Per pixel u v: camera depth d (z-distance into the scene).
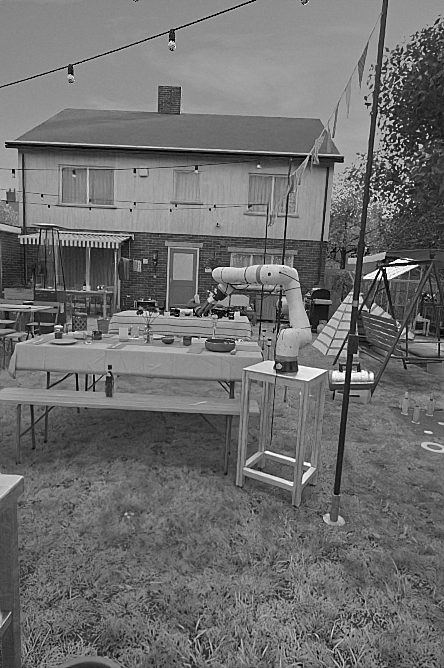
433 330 11.498
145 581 1.730
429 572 1.856
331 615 1.575
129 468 2.722
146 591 1.674
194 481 2.566
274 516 2.201
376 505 2.385
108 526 2.091
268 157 11.837
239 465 2.513
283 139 13.360
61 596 1.628
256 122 15.080
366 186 1.974
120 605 1.592
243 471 2.502
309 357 6.944
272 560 1.889
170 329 5.279
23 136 12.822
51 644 1.417
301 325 2.524
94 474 2.592
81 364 2.912
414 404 4.439
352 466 2.924
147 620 1.536
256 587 1.699
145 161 12.313
